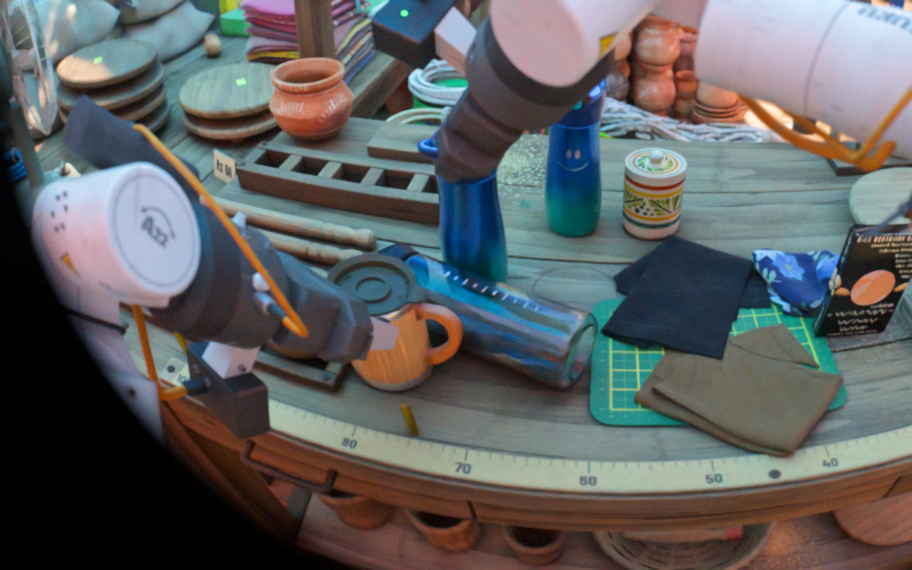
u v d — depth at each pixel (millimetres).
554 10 289
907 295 535
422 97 1318
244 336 242
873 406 408
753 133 2303
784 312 545
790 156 919
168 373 316
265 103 975
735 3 287
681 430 399
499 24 316
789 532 611
